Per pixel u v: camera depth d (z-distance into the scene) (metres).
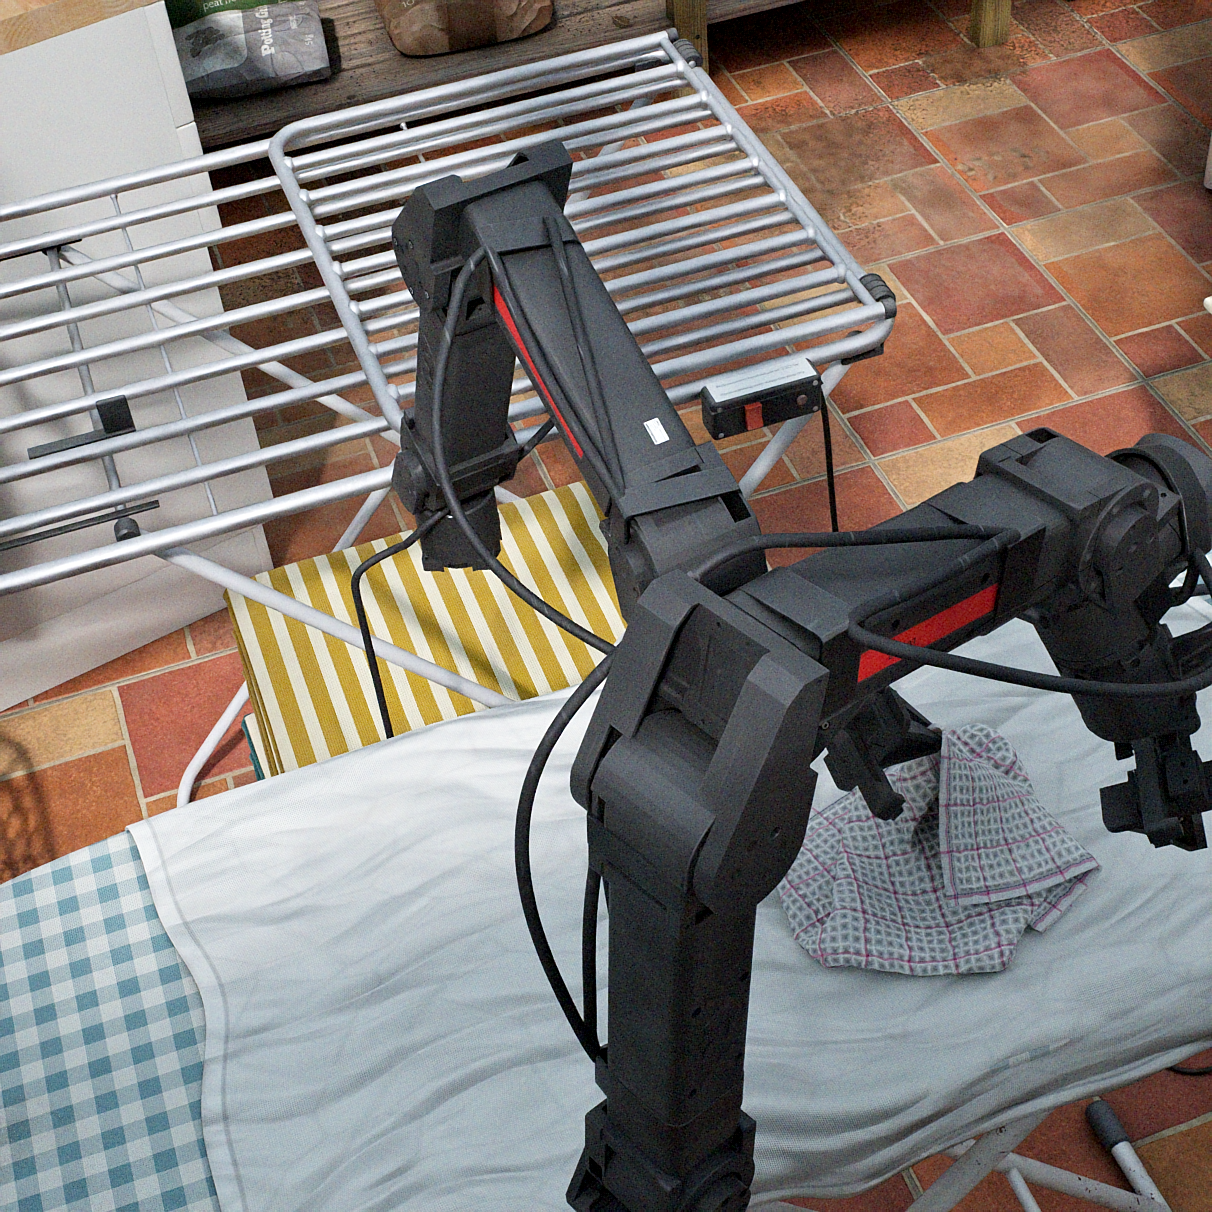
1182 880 1.230
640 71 2.087
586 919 0.909
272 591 1.731
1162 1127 2.117
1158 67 3.641
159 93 2.284
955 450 2.923
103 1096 1.180
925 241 3.305
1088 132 3.503
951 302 3.180
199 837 1.306
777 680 0.767
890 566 0.844
